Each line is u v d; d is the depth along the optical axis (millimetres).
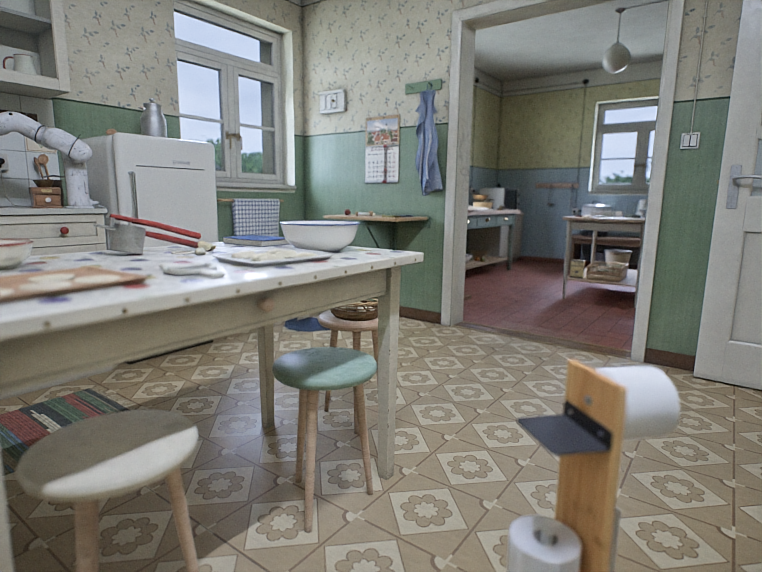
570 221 4466
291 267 1143
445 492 1530
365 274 1382
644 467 1689
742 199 2334
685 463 1718
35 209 2144
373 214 3673
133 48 2948
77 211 2282
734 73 2294
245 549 1271
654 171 2632
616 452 723
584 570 795
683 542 1318
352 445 1813
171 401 2181
